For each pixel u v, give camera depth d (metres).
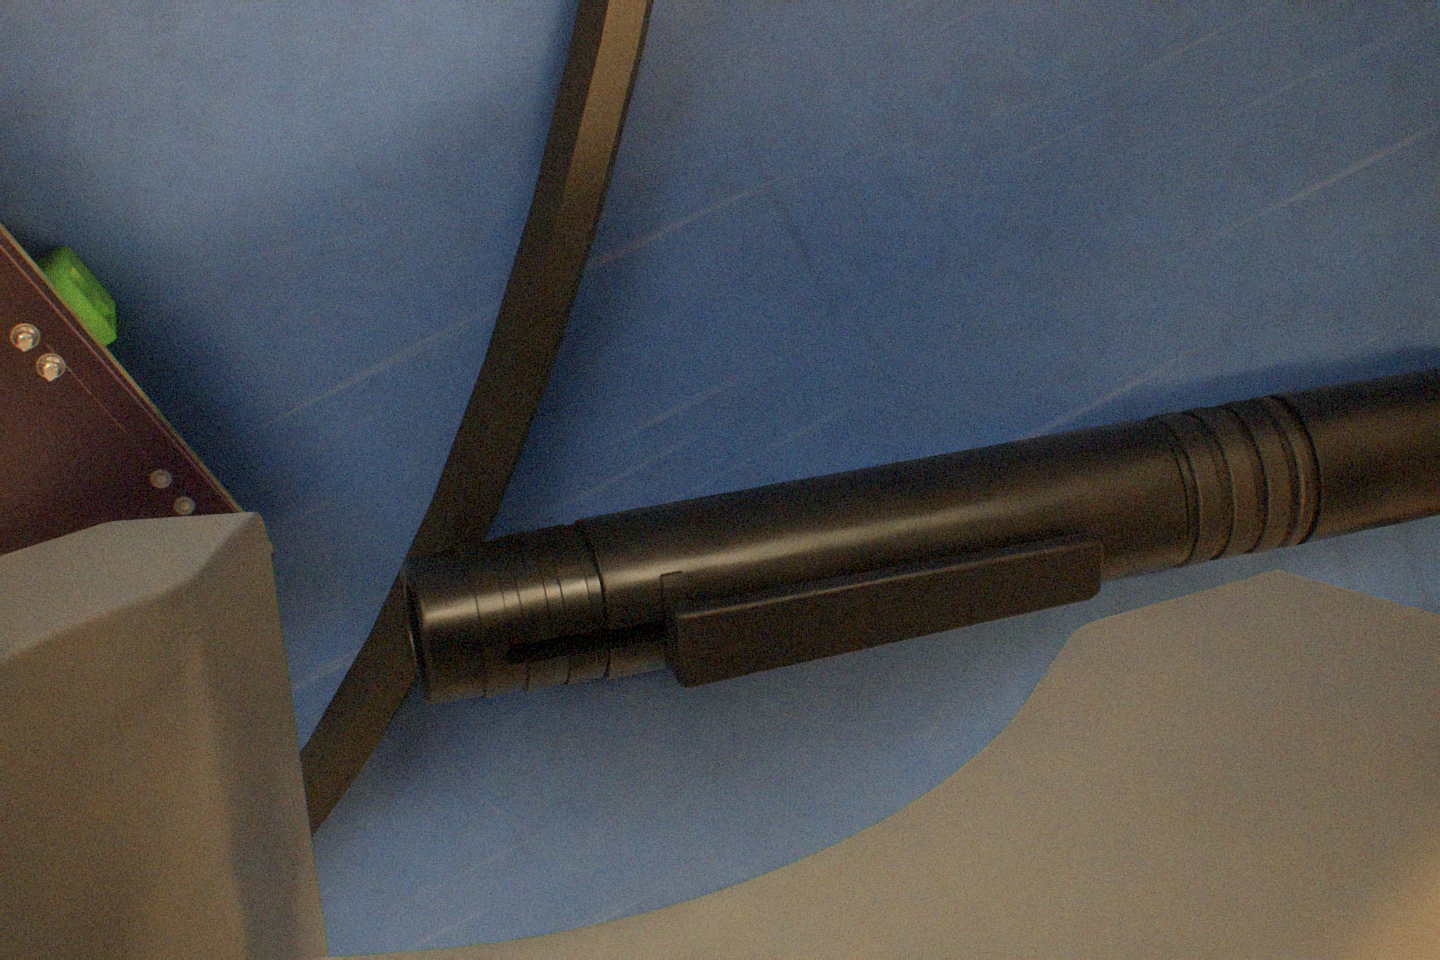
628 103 0.217
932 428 0.247
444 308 0.226
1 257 0.202
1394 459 0.245
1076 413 0.250
